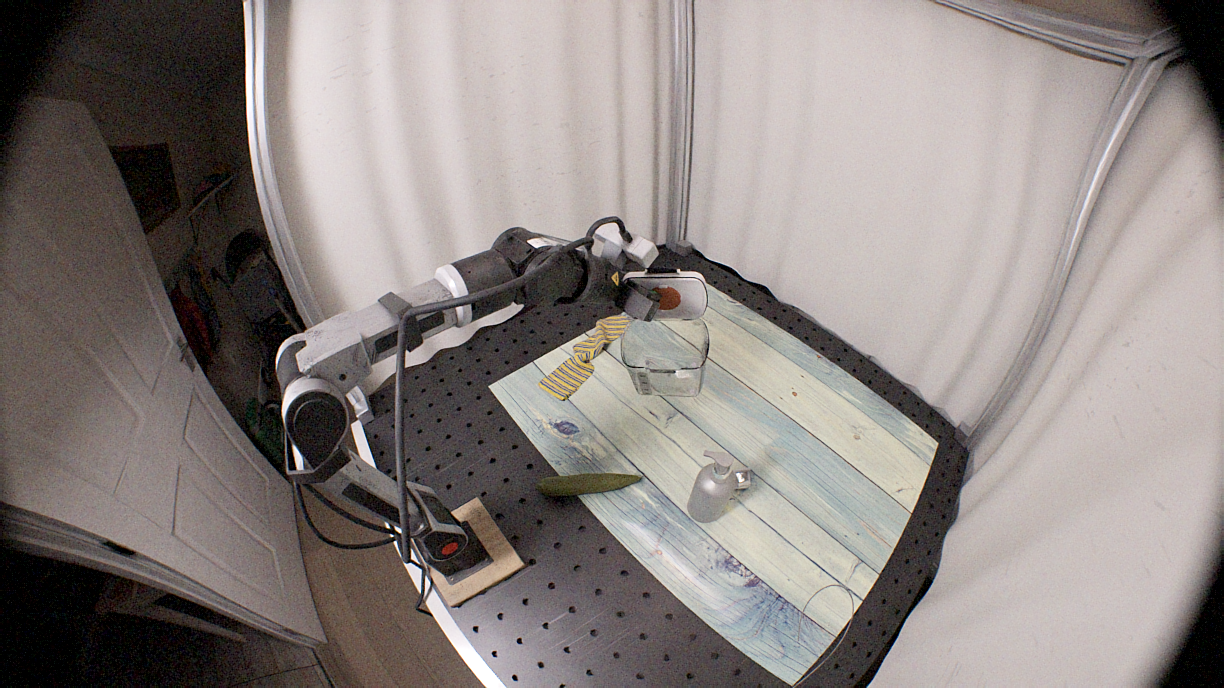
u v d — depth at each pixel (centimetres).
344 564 106.4
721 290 105.7
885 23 35.0
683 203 111.3
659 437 71.2
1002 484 31.3
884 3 30.3
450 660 85.6
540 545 56.0
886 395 75.2
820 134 68.2
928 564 42.1
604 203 100.4
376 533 120.7
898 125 50.9
